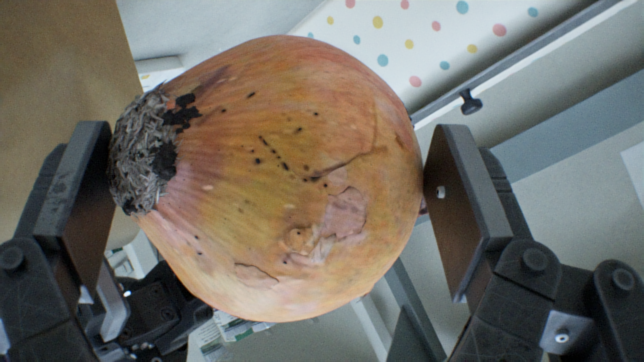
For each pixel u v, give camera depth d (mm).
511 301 81
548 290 83
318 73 110
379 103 114
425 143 857
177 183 101
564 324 87
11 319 69
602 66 628
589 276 92
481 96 767
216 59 117
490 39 481
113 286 151
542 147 670
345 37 578
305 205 102
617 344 75
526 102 721
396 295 897
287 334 1254
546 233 749
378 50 555
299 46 117
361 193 105
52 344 62
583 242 710
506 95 739
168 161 100
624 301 82
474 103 499
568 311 86
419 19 511
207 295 118
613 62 616
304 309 116
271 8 610
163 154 100
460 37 494
